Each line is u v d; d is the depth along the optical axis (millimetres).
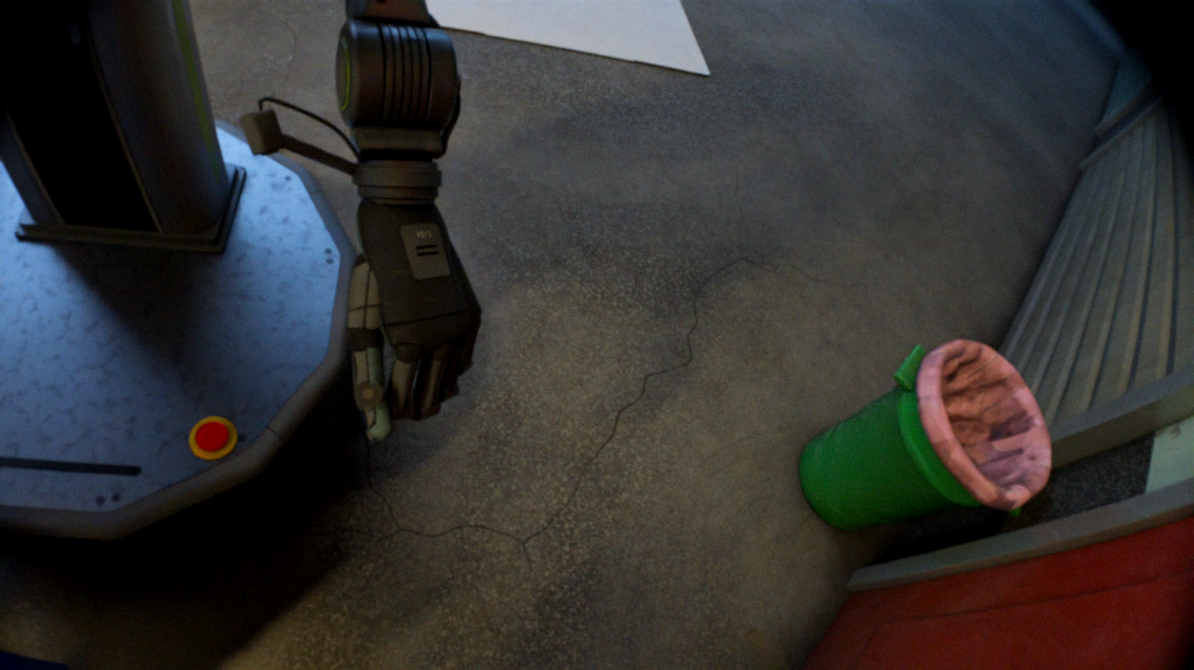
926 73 2152
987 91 2330
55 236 590
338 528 822
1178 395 705
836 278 1406
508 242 1125
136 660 671
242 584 751
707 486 1049
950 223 1713
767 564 1025
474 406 965
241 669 710
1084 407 949
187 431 571
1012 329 1548
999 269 1710
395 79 366
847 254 1461
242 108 1052
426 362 436
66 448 523
